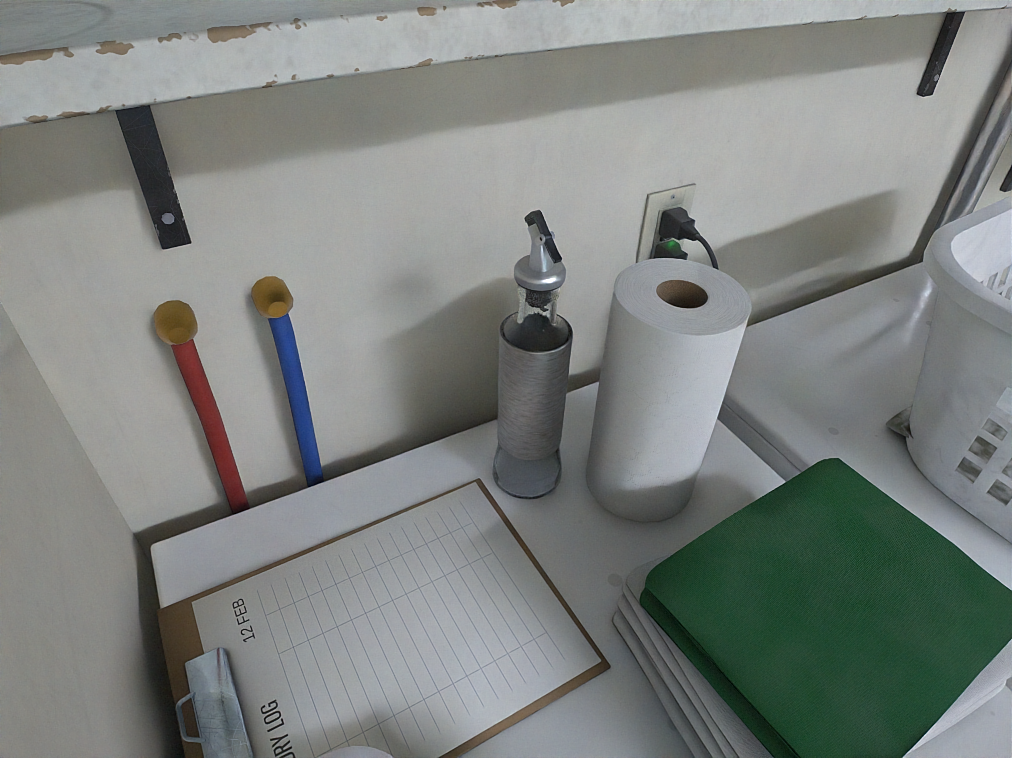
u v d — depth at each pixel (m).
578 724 0.488
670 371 0.510
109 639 0.456
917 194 1.012
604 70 0.601
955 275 0.544
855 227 0.977
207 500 0.670
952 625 0.442
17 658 0.304
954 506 0.656
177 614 0.543
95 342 0.516
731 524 0.508
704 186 0.760
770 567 0.476
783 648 0.428
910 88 0.843
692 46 0.633
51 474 0.453
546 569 0.592
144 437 0.590
